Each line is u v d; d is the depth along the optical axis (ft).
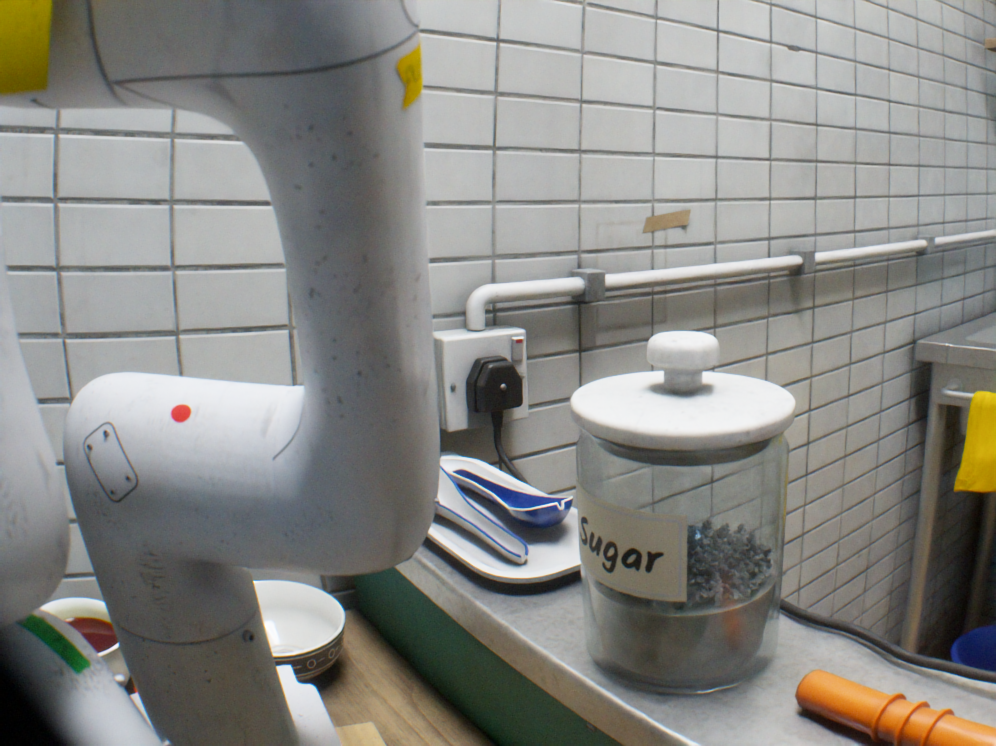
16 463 0.362
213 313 1.670
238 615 0.793
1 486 0.338
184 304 1.612
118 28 0.517
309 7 0.564
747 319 3.156
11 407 0.374
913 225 4.172
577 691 1.029
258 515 0.744
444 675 1.468
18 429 0.377
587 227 2.573
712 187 3.011
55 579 0.385
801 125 3.427
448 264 2.195
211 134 1.682
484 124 2.292
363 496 0.748
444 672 1.466
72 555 1.266
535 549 1.487
